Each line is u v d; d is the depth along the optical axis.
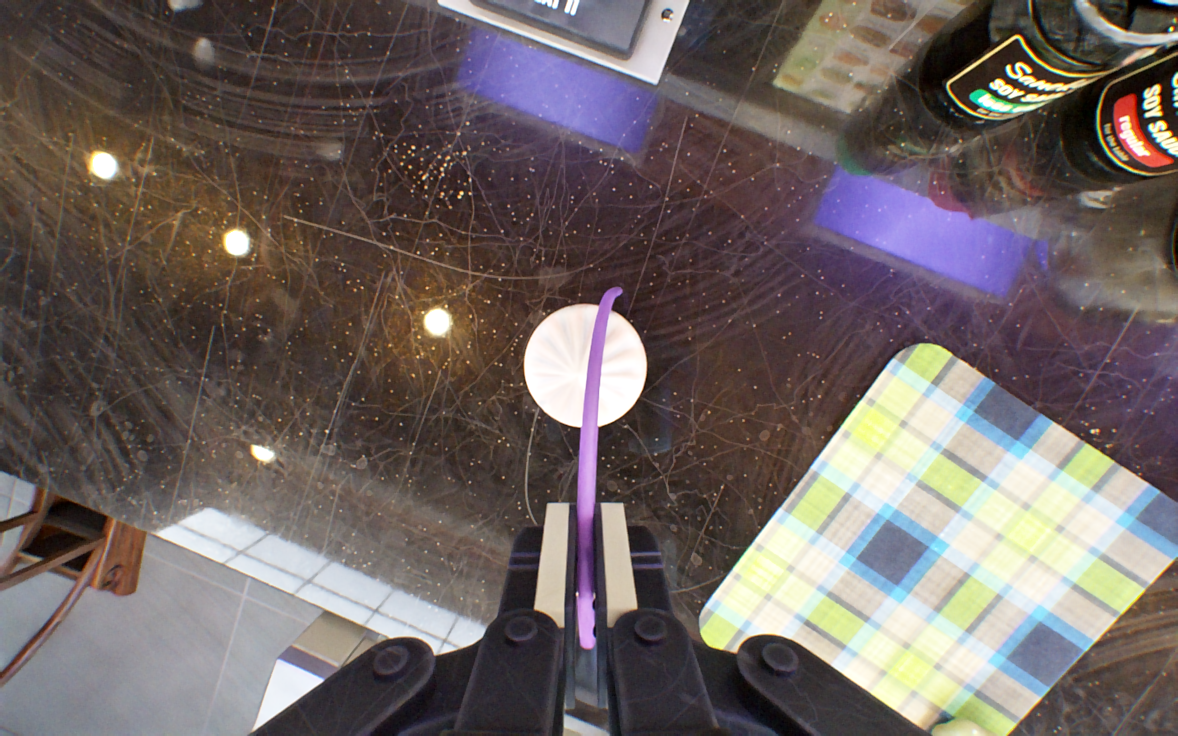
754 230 0.302
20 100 0.333
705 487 0.325
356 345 0.334
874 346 0.304
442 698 0.076
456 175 0.314
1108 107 0.251
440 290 0.324
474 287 0.322
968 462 0.306
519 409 0.329
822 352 0.308
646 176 0.304
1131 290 0.288
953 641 0.321
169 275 0.340
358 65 0.310
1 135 0.337
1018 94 0.235
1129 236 0.284
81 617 1.256
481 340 0.326
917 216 0.293
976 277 0.294
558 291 0.317
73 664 1.276
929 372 0.301
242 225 0.330
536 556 0.109
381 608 0.358
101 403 0.357
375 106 0.313
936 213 0.292
